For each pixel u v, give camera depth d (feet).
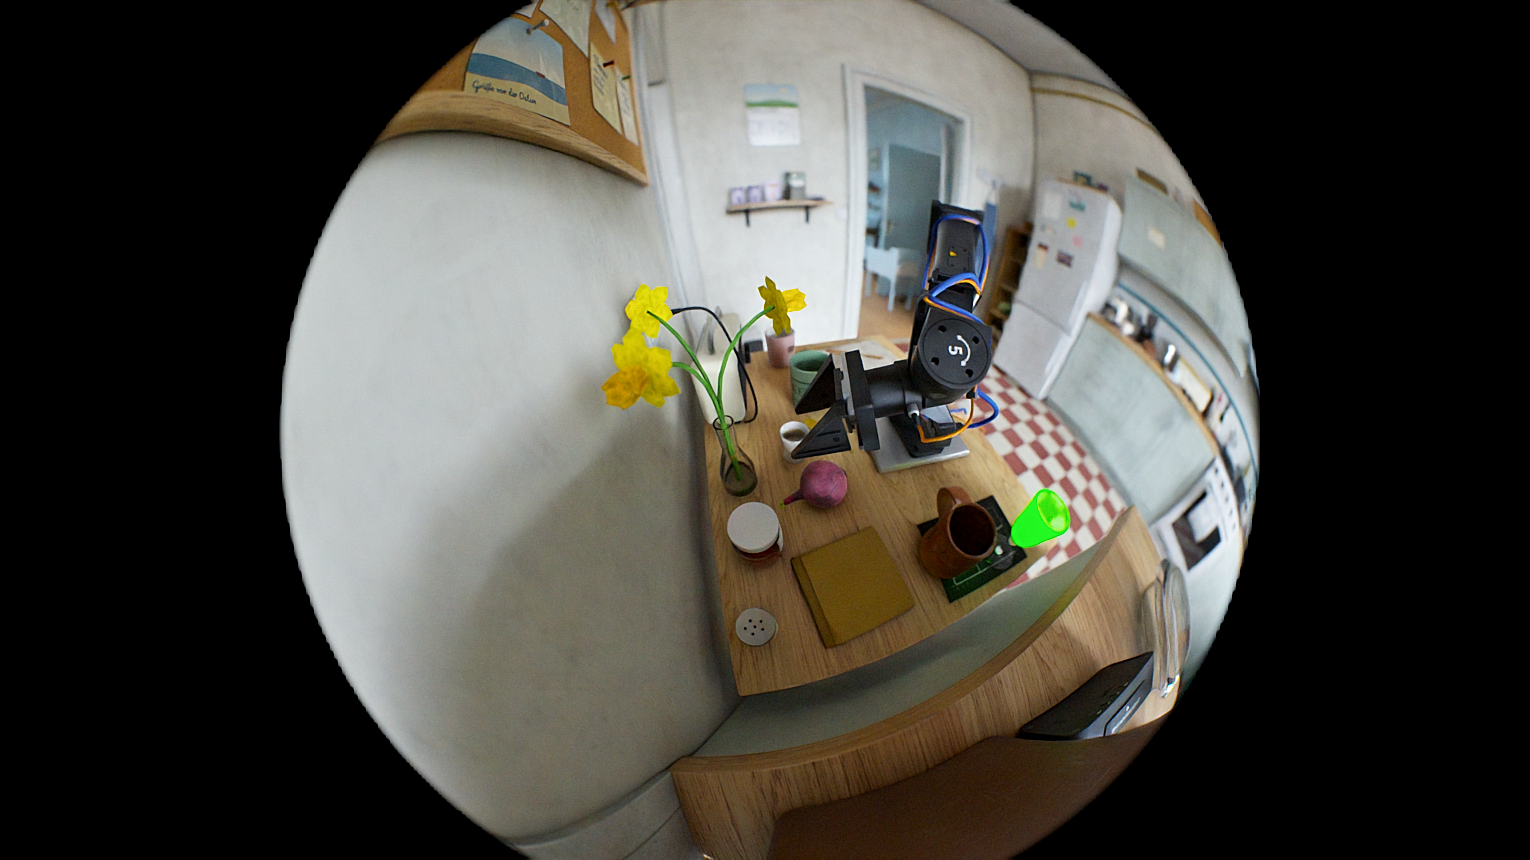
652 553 0.725
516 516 0.269
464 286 0.179
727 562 1.140
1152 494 1.599
